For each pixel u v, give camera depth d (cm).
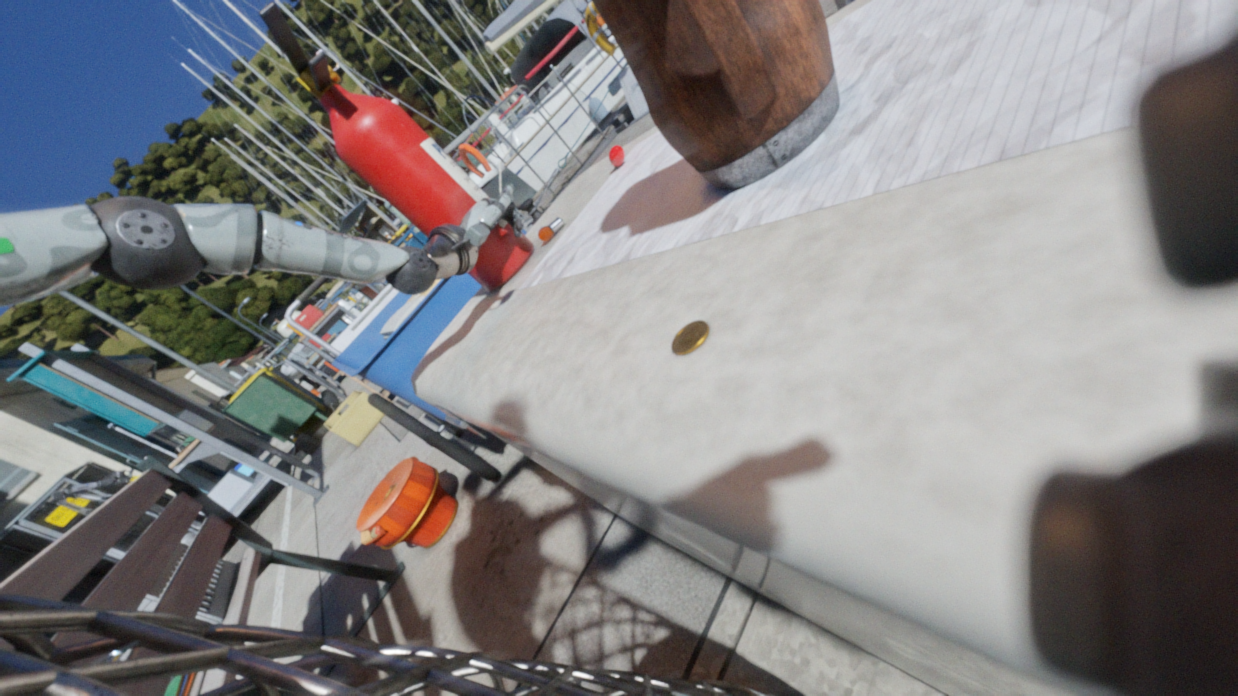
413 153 59.4
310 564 149.5
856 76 33.8
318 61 50.0
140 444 664.7
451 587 137.0
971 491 12.3
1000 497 11.8
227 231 37.4
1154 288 12.3
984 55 24.6
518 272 69.0
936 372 14.8
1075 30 21.1
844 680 60.5
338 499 285.7
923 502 13.1
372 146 57.4
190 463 697.0
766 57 27.2
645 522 69.6
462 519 160.3
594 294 40.8
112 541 90.0
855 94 32.0
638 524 85.8
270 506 428.3
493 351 50.3
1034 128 18.8
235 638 25.9
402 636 137.3
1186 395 10.5
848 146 27.9
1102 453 10.8
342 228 778.8
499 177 678.9
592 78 710.0
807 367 18.6
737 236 29.9
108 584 80.1
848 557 14.9
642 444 23.5
